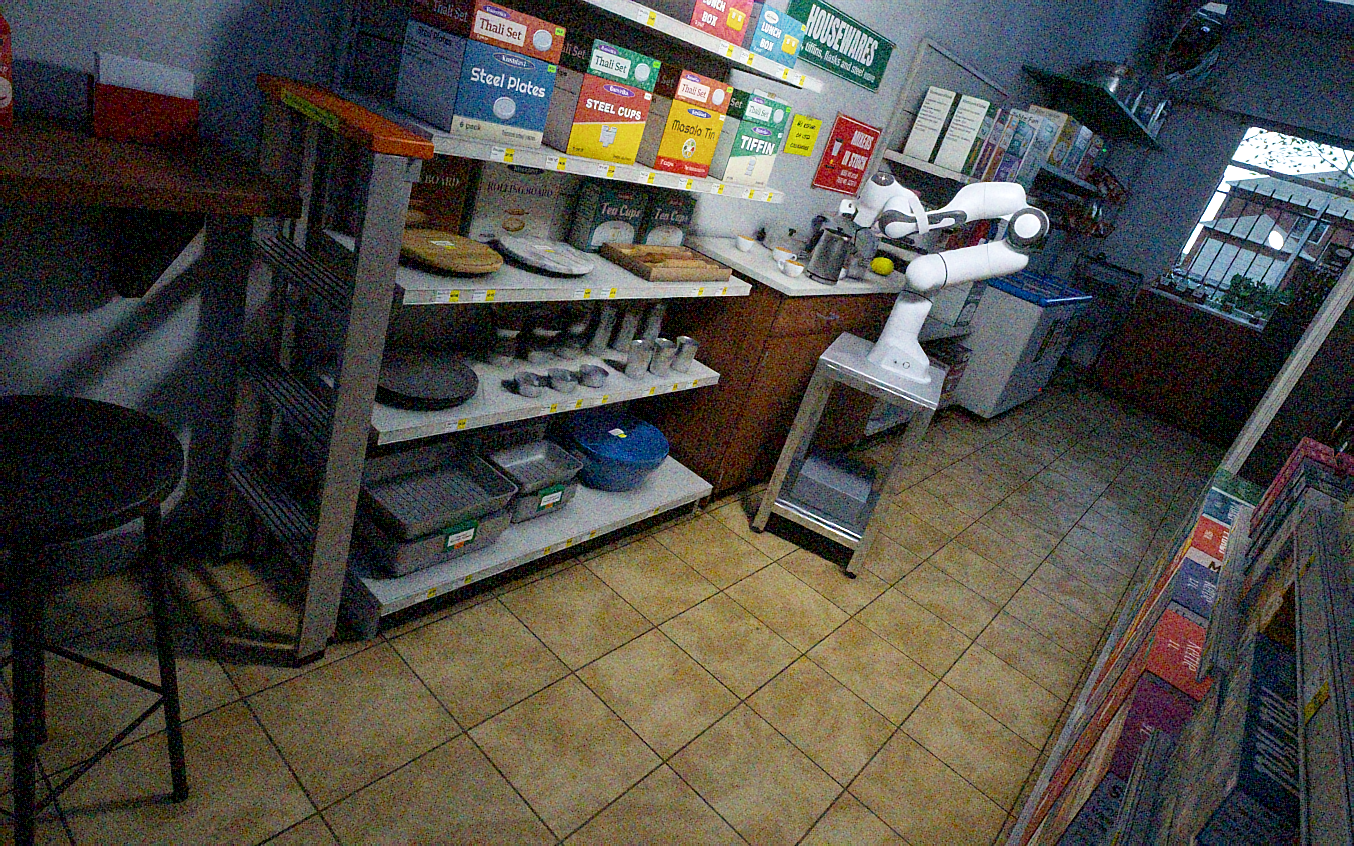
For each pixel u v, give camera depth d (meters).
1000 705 2.204
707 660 2.001
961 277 2.379
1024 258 2.305
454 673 1.711
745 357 2.521
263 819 1.304
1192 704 1.243
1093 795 1.034
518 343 2.139
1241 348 5.886
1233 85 6.048
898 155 3.354
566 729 1.665
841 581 2.551
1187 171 6.392
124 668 1.480
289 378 1.579
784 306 2.413
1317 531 0.713
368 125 1.240
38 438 0.955
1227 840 0.567
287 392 1.539
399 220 1.324
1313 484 1.115
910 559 2.835
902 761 1.883
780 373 2.615
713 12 1.800
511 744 1.588
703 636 2.084
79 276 1.378
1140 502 4.231
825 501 2.624
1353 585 0.584
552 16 1.830
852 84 2.997
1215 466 5.457
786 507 2.611
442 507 1.856
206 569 1.767
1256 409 2.862
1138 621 1.996
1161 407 6.254
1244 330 5.862
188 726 1.413
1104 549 3.475
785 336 2.517
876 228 3.144
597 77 1.611
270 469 1.740
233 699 1.490
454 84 1.390
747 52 1.895
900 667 2.224
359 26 1.515
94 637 1.521
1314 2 5.138
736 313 2.524
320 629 1.596
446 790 1.452
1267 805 0.550
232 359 1.658
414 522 1.676
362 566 1.743
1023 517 3.529
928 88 3.441
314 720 1.502
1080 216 5.615
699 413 2.665
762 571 2.462
